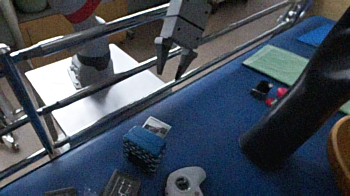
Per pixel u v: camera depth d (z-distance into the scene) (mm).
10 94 1737
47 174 479
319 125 393
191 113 621
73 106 720
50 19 1615
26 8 1581
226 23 2723
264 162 496
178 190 412
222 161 511
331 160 403
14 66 354
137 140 437
